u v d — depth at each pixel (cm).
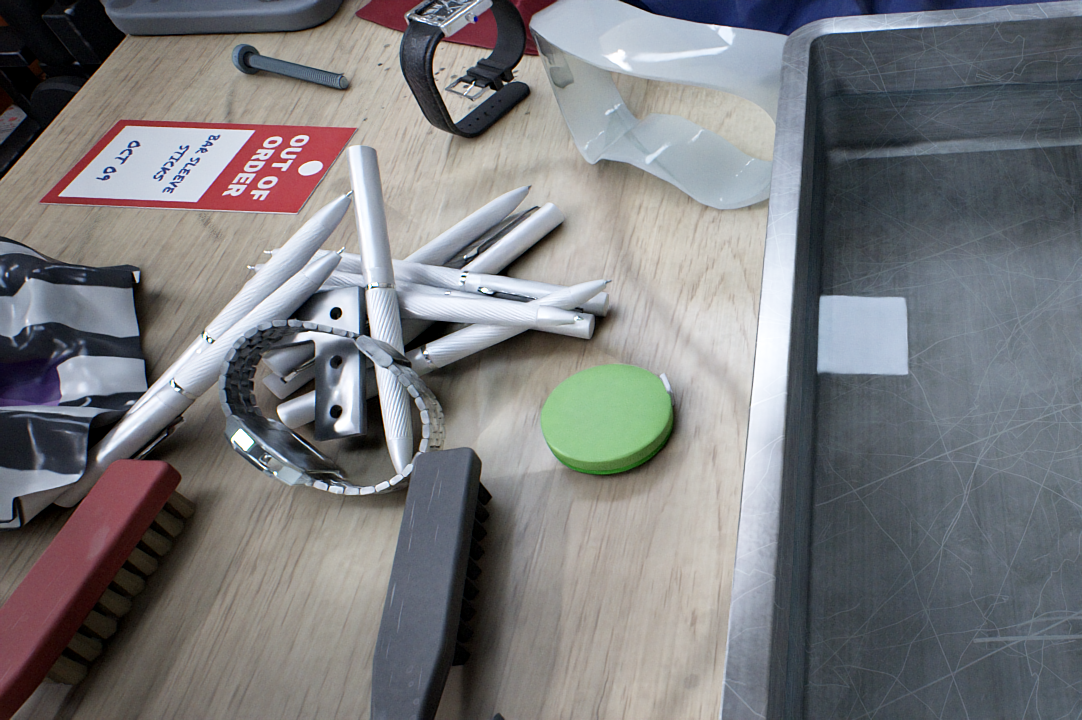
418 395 36.0
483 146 50.9
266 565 35.6
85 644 33.3
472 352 39.7
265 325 36.1
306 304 38.9
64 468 36.8
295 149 51.6
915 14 40.0
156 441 38.3
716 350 40.6
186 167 51.1
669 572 34.1
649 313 42.3
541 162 49.7
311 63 56.9
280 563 35.6
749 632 23.2
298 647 33.4
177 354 42.7
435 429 36.4
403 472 35.7
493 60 52.0
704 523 35.3
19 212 49.7
